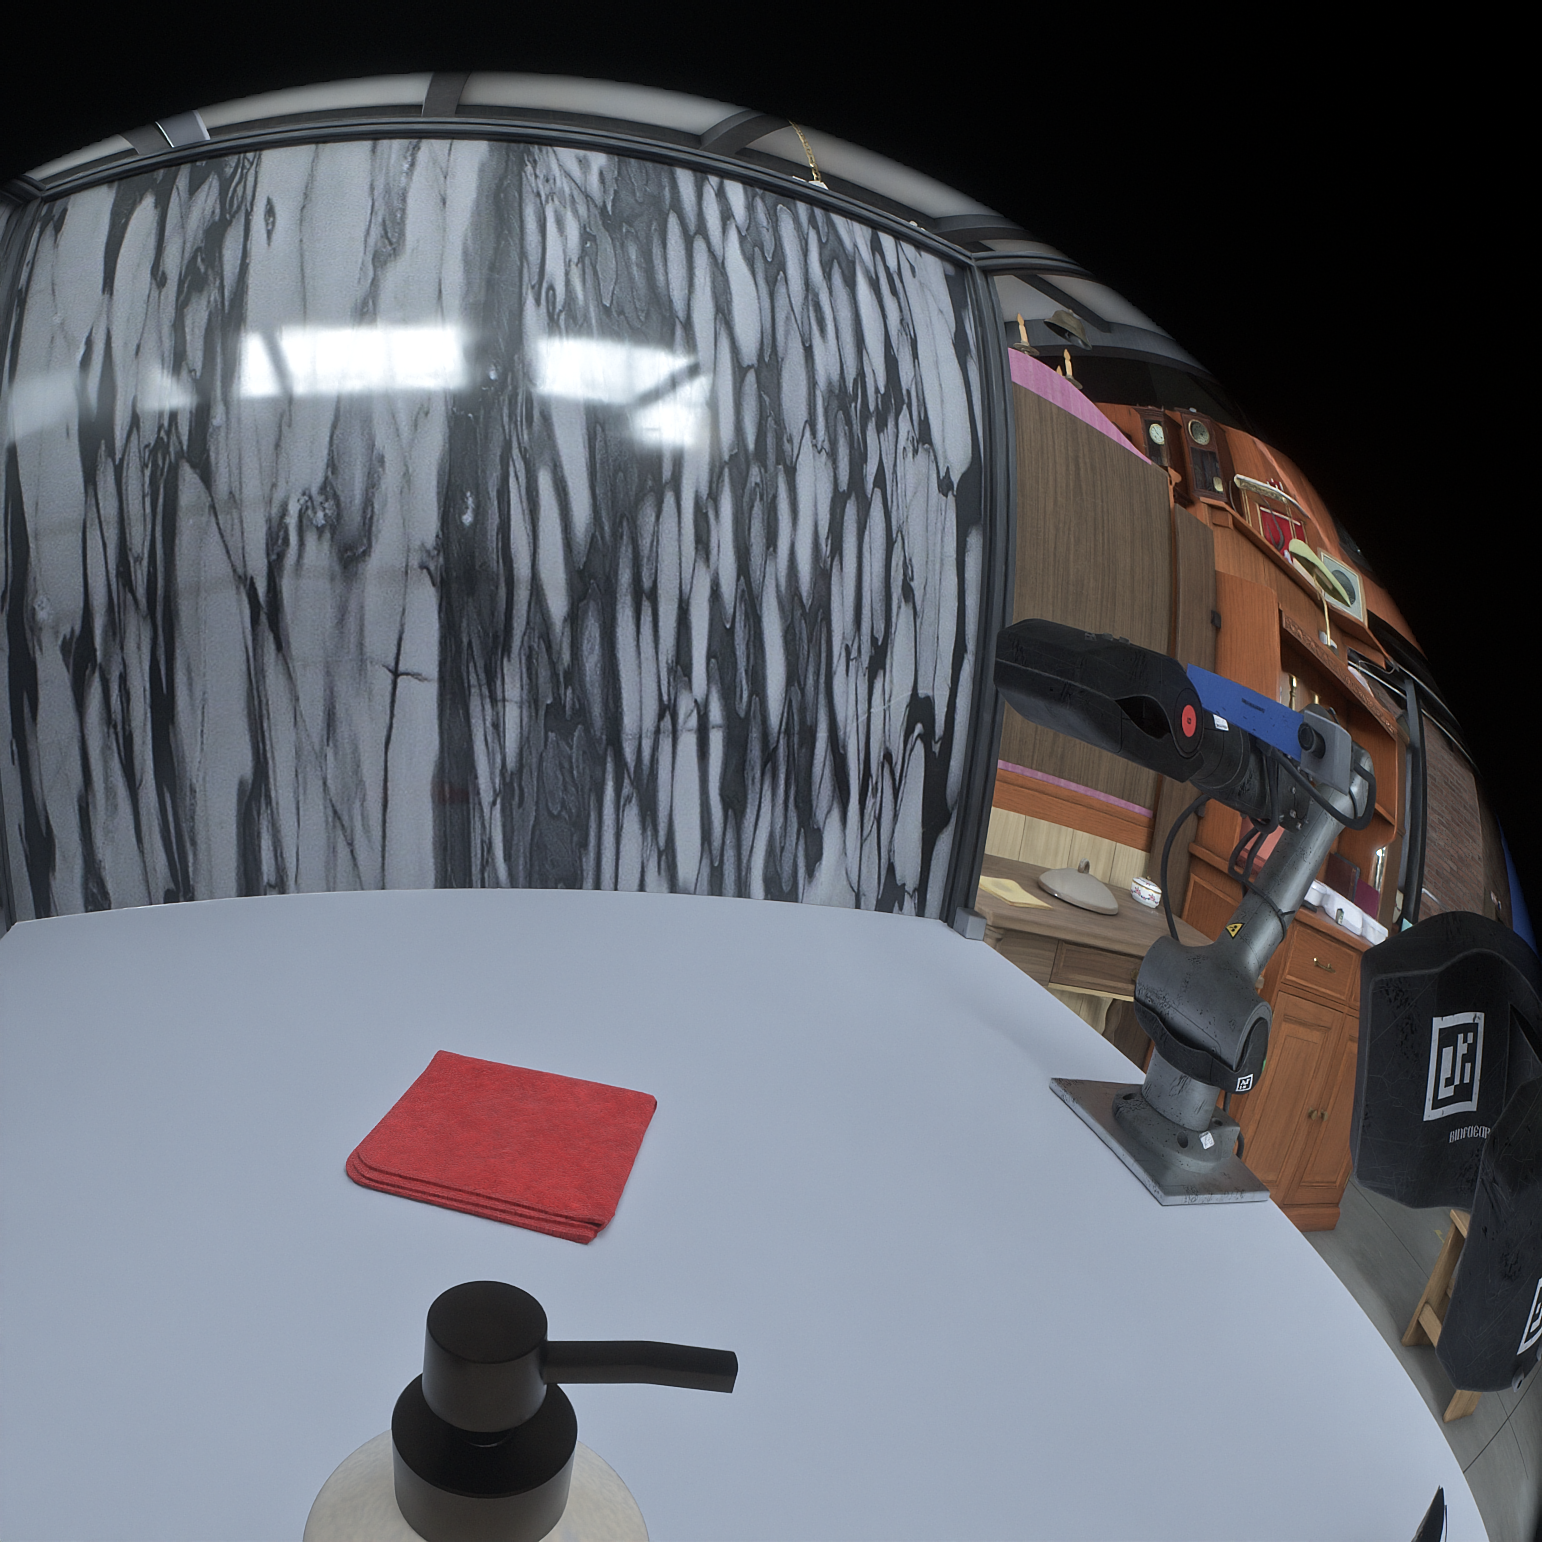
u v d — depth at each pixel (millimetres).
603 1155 505
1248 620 1225
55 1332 394
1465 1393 1246
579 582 736
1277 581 1222
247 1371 382
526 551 714
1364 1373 372
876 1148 540
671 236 489
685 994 709
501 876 902
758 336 569
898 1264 451
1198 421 1629
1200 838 1708
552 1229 458
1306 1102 1742
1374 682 2320
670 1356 145
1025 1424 362
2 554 634
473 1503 145
